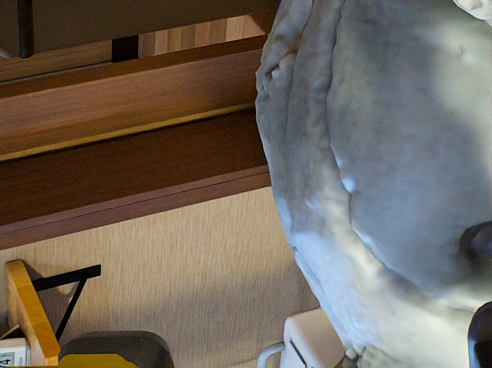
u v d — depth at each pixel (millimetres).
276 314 2422
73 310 2173
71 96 2048
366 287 255
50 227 2010
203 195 2110
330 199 250
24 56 2667
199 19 2805
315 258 261
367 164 242
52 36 2671
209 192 2111
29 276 2074
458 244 246
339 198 250
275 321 2435
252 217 2211
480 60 233
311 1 265
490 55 232
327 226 253
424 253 246
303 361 2019
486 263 251
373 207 244
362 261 252
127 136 2170
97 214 2035
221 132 2177
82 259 2100
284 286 2376
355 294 257
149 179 2073
